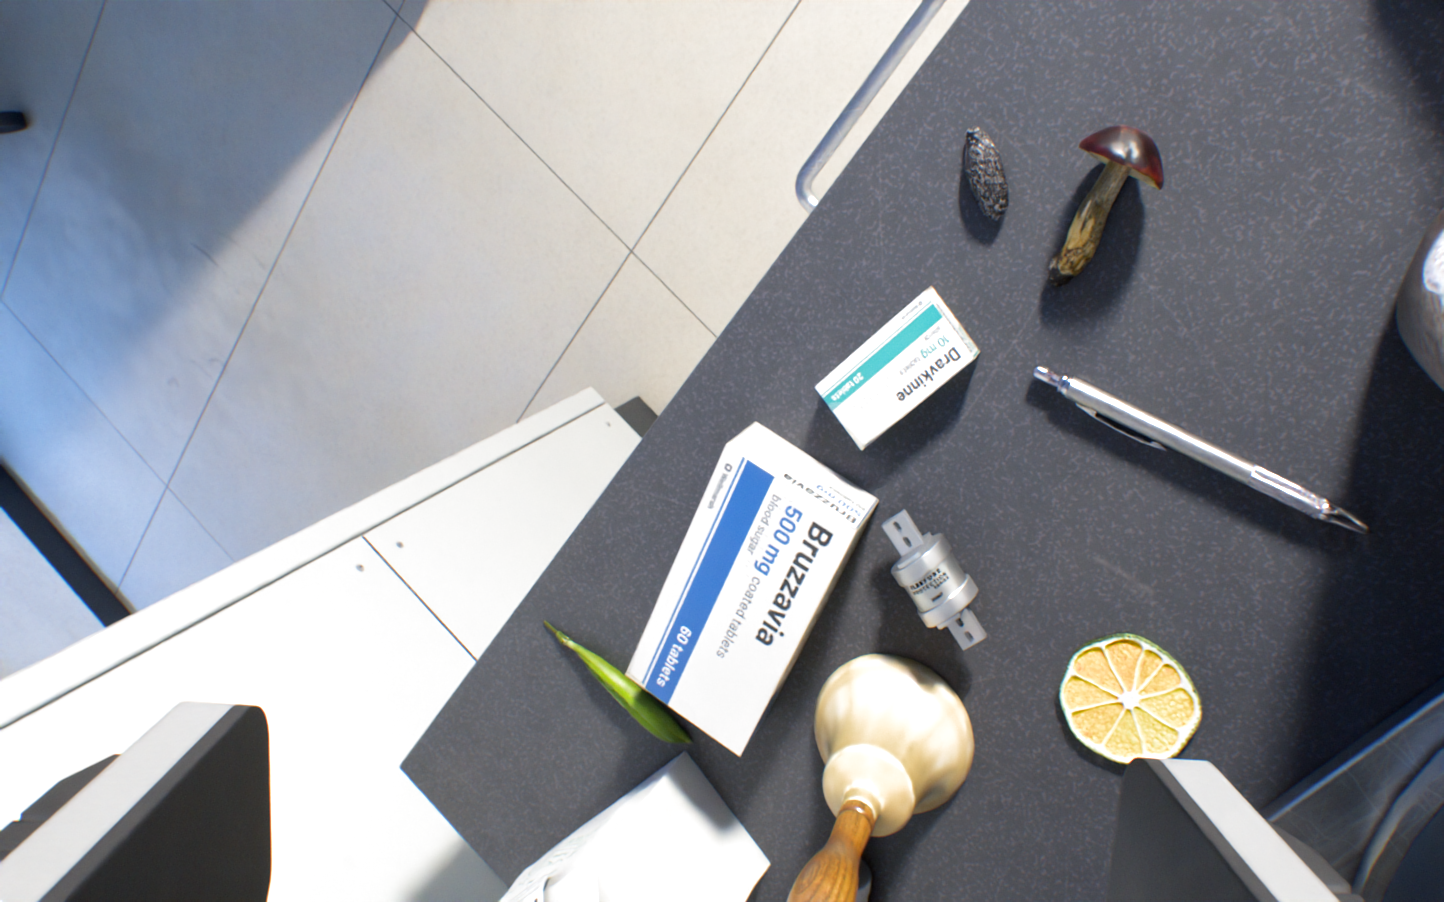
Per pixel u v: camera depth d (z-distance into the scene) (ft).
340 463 6.086
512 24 5.013
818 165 1.936
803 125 4.623
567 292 5.260
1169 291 1.446
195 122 5.867
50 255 6.553
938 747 1.672
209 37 5.688
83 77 6.092
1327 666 1.490
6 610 6.476
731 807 1.931
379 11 5.262
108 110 6.083
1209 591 1.525
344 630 3.128
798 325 1.656
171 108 5.906
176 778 0.280
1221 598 1.521
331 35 5.400
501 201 5.271
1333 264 1.365
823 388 1.609
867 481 1.678
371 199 5.557
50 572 6.820
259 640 2.923
